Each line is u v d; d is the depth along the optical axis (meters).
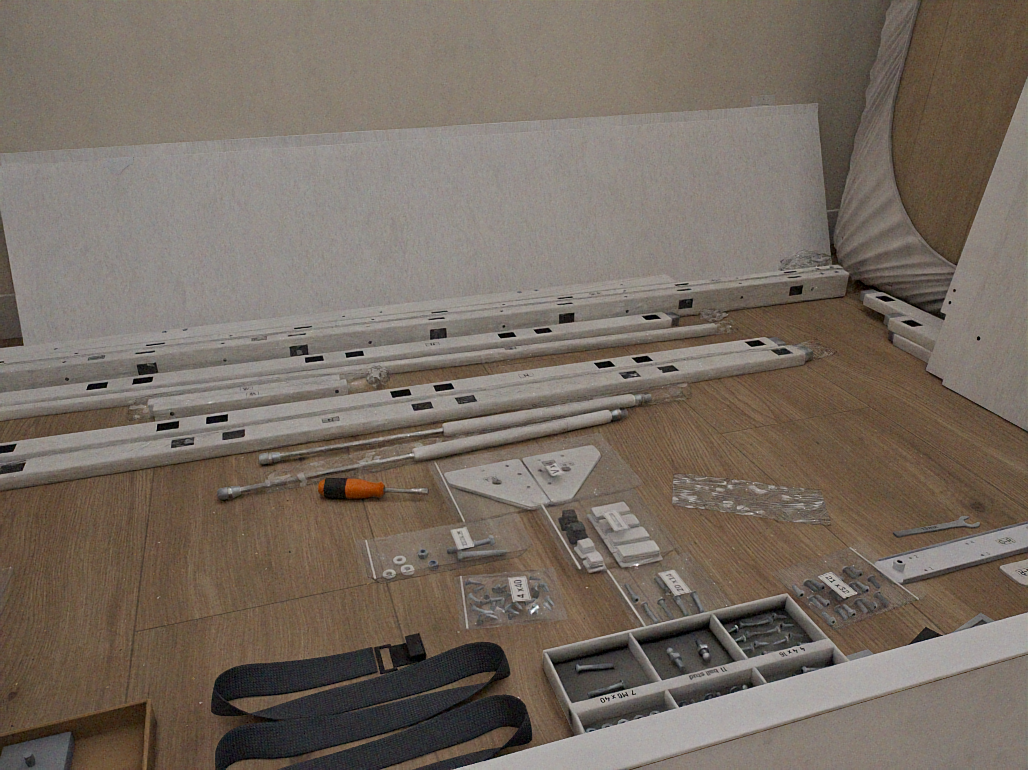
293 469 1.340
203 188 1.792
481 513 1.223
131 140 1.773
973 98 1.673
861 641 0.979
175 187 1.777
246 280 1.825
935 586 1.065
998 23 1.611
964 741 0.415
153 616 1.033
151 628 1.013
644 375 1.582
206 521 1.214
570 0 1.928
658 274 2.094
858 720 0.379
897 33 1.841
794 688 0.379
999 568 1.096
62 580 1.097
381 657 0.963
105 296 1.749
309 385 1.560
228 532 1.189
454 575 1.097
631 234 2.069
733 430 1.437
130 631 1.009
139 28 1.694
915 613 1.020
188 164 1.782
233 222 1.812
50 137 1.726
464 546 1.103
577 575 1.093
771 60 2.141
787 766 0.377
